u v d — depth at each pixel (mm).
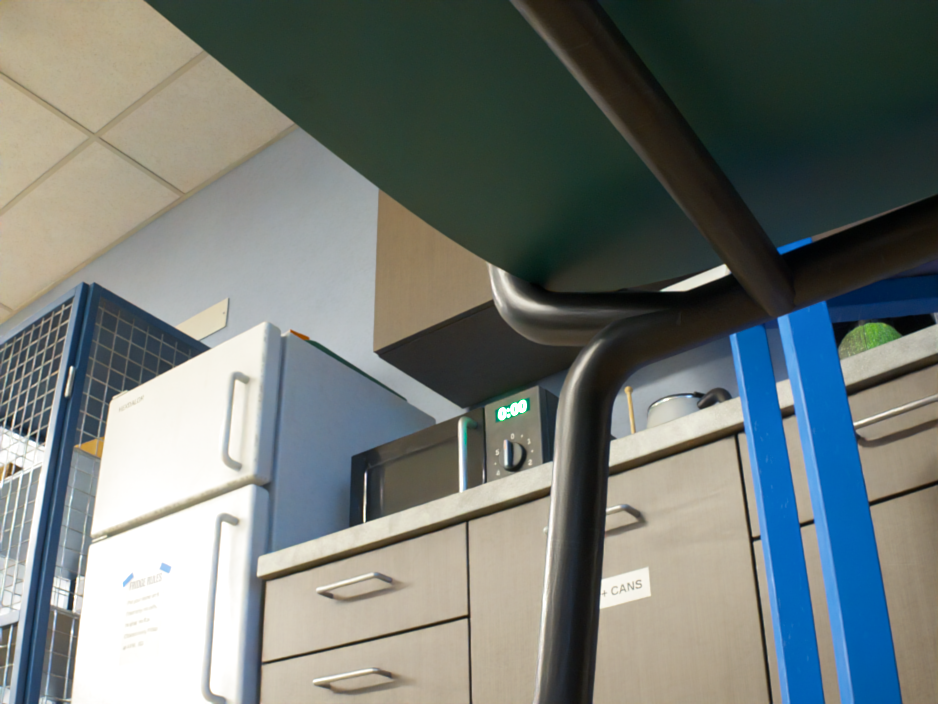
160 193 3908
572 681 315
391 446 2057
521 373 2437
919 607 1147
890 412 1234
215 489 2048
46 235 4095
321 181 3394
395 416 2415
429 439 2001
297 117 302
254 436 2033
